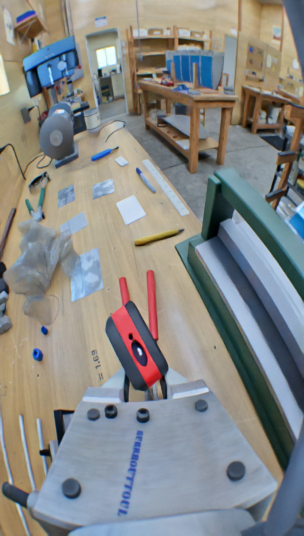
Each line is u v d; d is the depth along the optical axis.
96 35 4.111
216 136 2.973
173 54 1.803
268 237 0.186
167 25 2.917
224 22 3.076
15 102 0.736
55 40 2.181
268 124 3.137
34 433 0.191
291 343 0.183
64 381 0.250
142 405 0.069
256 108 2.796
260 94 2.517
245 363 0.235
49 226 0.470
